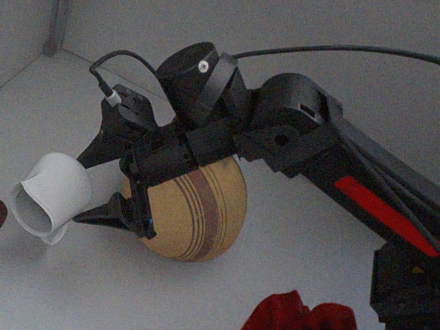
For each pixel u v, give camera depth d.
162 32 0.845
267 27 0.701
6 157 0.823
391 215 0.320
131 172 0.434
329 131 0.294
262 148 0.338
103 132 0.467
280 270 0.723
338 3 0.607
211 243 0.577
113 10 0.879
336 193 0.335
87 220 0.472
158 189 0.578
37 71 0.983
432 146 0.657
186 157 0.397
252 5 0.691
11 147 0.838
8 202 0.763
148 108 0.380
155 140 0.407
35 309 0.654
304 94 0.313
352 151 0.283
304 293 0.699
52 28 0.983
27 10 0.851
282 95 0.317
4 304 0.655
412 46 0.588
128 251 0.724
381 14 0.584
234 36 0.752
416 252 0.330
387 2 0.572
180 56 0.367
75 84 0.965
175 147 0.394
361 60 0.639
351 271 0.732
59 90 0.948
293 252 0.747
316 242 0.765
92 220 0.470
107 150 0.491
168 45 0.858
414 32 0.576
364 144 0.317
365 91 0.666
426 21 0.562
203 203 0.549
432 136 0.648
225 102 0.342
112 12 0.885
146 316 0.659
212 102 0.341
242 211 0.562
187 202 0.556
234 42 0.761
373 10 0.587
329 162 0.319
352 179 0.319
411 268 0.366
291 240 0.763
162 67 0.374
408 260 0.373
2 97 0.921
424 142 0.661
